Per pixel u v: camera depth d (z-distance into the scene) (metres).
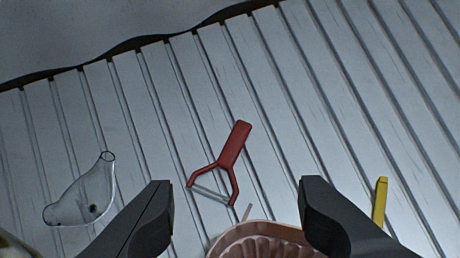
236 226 0.429
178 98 0.825
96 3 0.772
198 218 0.761
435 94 0.813
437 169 0.765
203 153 0.787
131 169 0.781
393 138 0.786
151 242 0.239
